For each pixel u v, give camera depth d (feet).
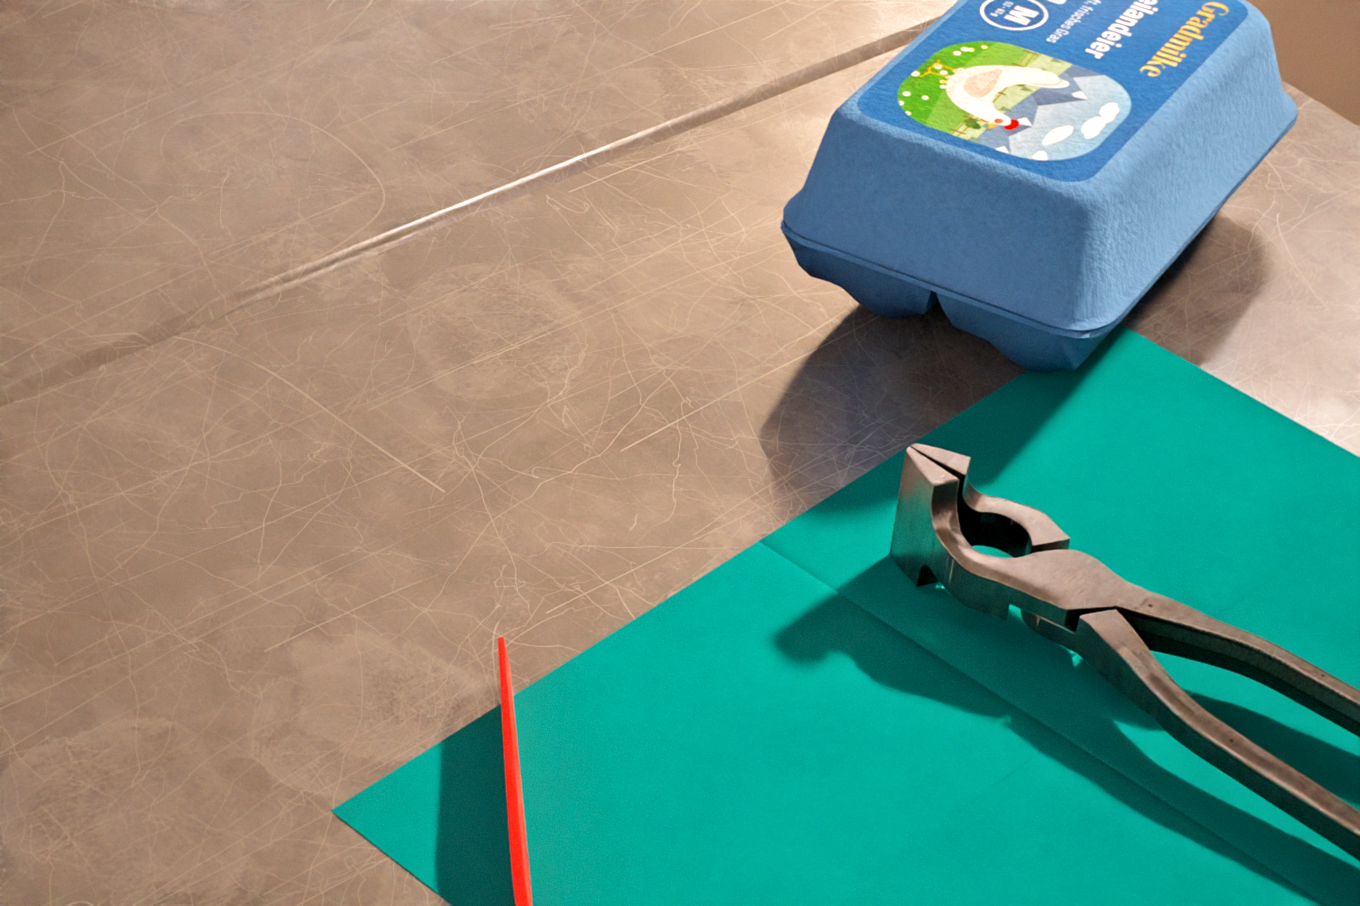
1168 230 3.017
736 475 2.919
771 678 2.705
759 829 2.564
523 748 2.631
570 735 2.644
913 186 2.954
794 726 2.660
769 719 2.666
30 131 3.344
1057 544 2.745
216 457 2.921
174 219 3.220
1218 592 2.806
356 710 2.662
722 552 2.834
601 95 3.421
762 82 3.450
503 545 2.834
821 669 2.716
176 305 3.104
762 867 2.531
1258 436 2.983
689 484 2.908
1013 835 2.565
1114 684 2.665
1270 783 2.560
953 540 2.732
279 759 2.613
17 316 3.084
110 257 3.165
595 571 2.810
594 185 3.285
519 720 2.657
